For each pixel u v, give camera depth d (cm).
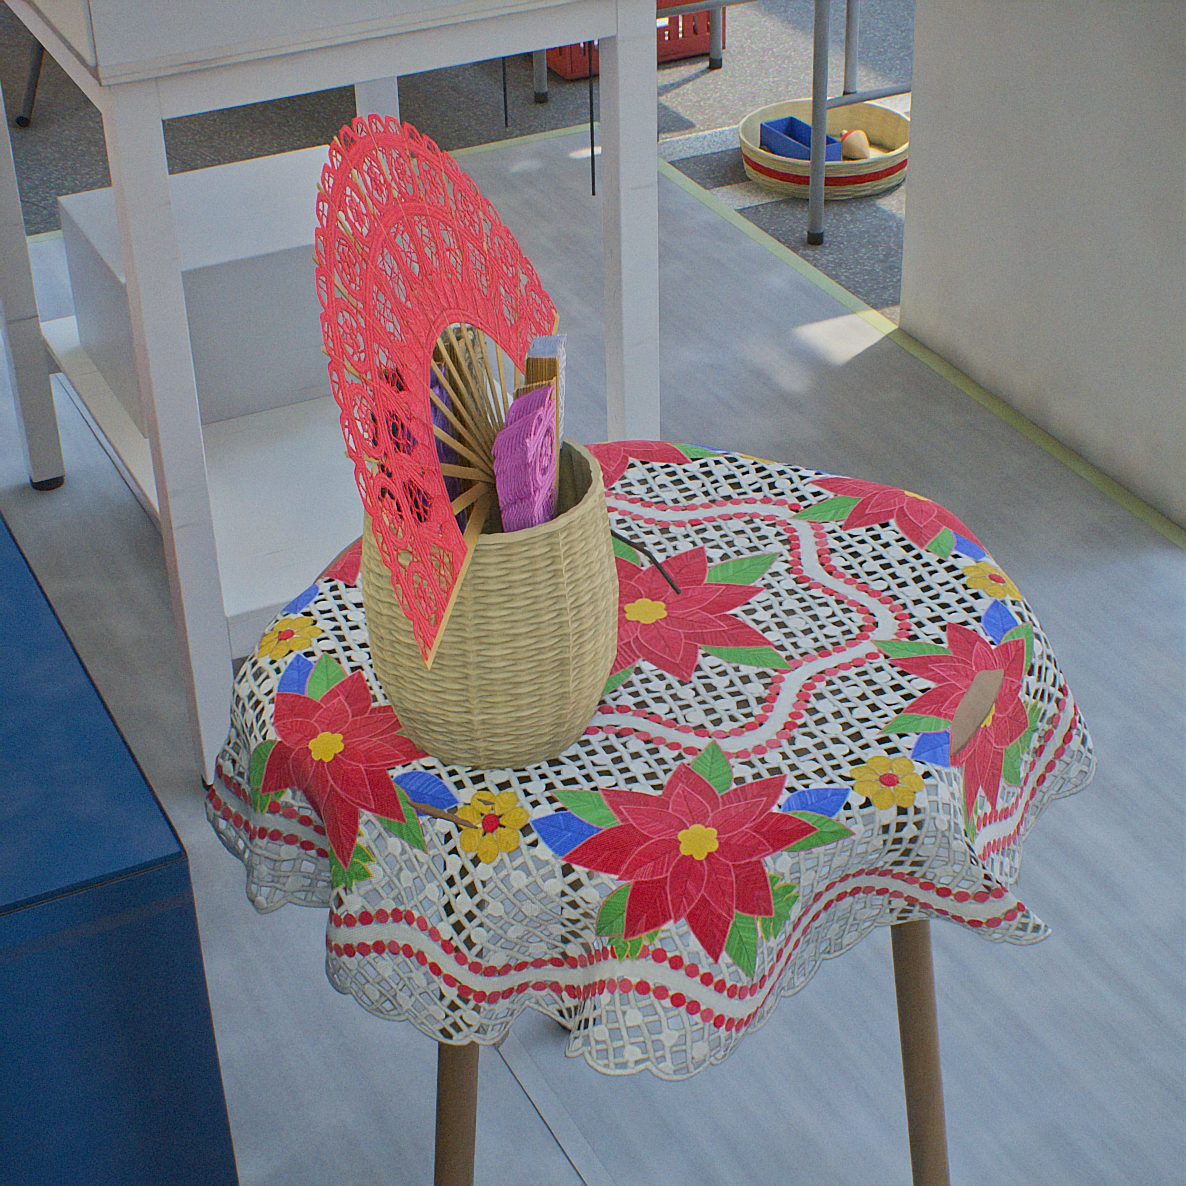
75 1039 137.9
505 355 355.5
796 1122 217.8
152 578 302.9
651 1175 212.7
